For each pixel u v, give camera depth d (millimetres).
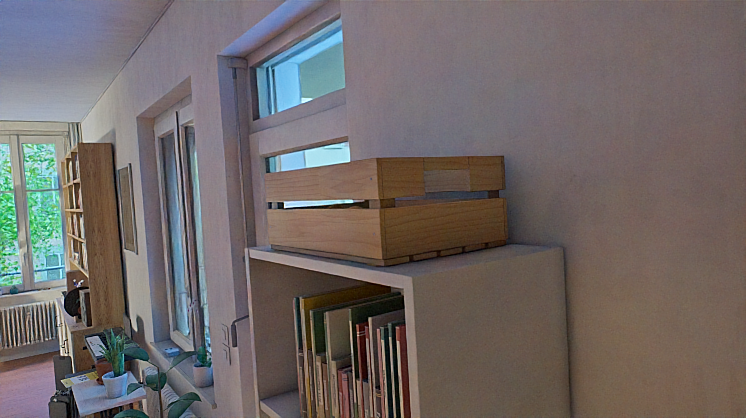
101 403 2991
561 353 825
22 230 6224
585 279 818
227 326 2301
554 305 813
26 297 6177
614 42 750
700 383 689
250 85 2183
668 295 714
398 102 1174
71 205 5406
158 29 2905
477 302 707
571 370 852
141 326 4039
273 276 1126
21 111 5453
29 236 6278
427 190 1034
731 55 631
